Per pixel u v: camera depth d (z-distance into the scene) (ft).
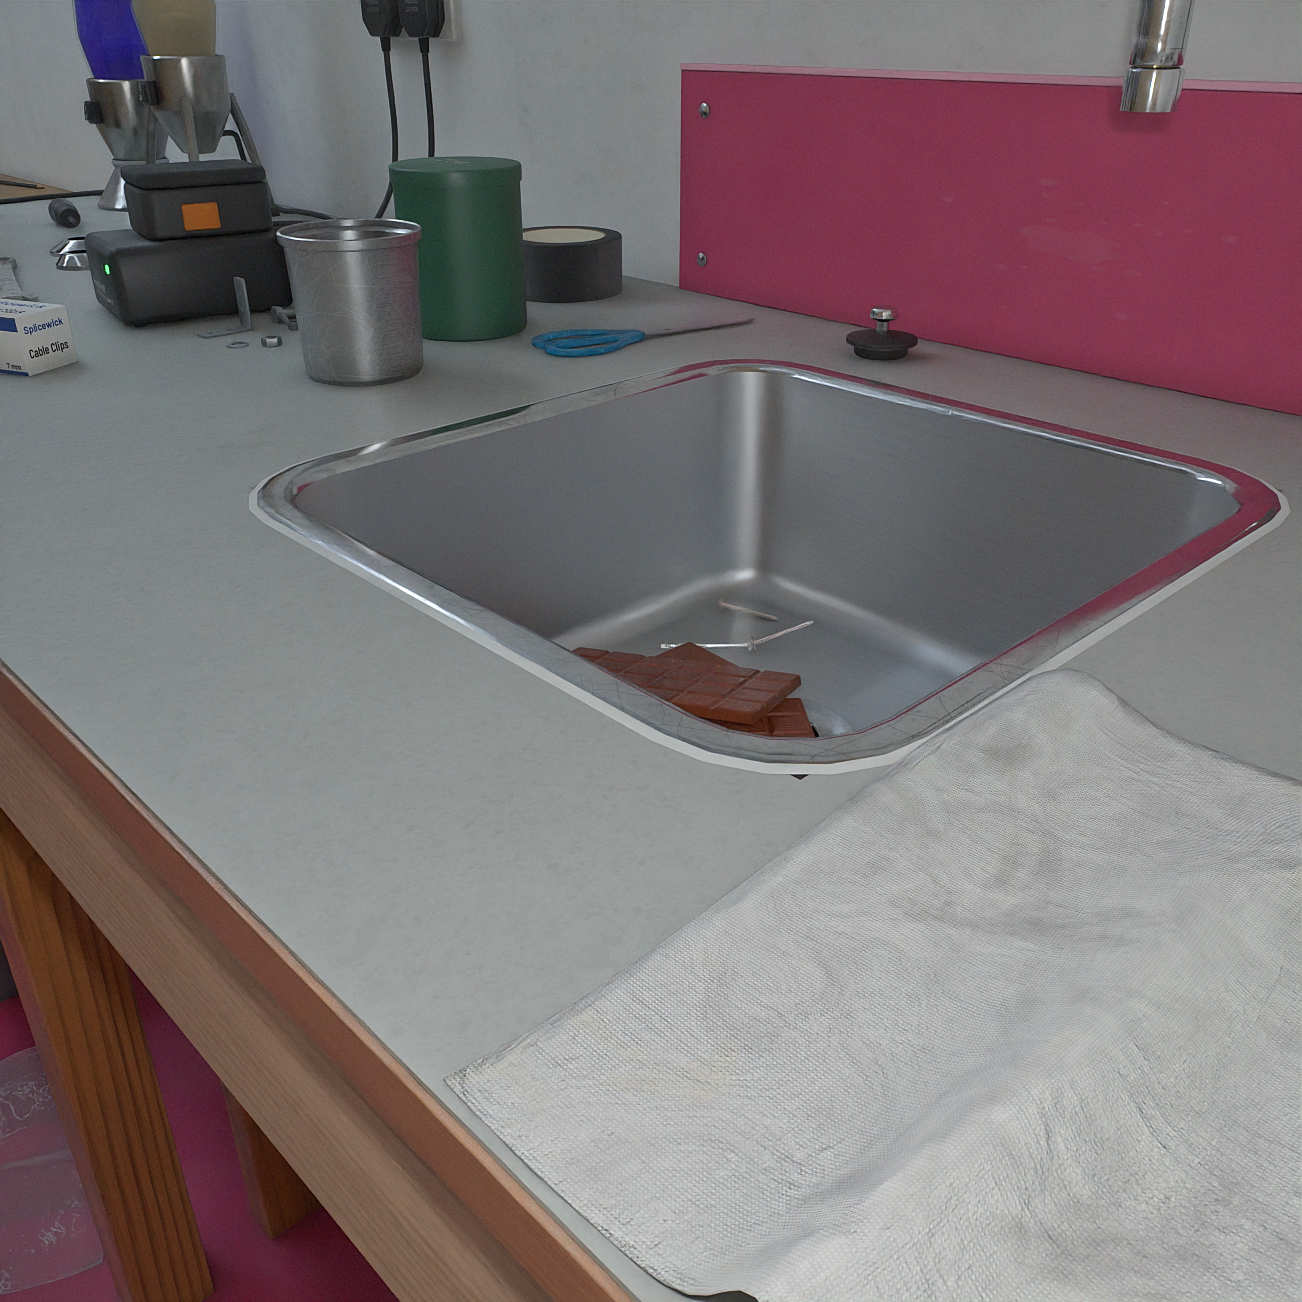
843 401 2.668
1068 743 1.310
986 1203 0.770
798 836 1.196
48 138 6.858
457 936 1.067
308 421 2.421
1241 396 2.500
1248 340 2.455
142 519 1.951
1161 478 2.194
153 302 3.121
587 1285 0.794
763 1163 0.849
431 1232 1.148
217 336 3.055
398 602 1.674
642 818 1.223
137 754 1.330
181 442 2.302
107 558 1.811
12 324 2.669
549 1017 0.980
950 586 2.588
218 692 1.452
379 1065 0.953
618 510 2.685
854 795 1.258
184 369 2.776
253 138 5.184
